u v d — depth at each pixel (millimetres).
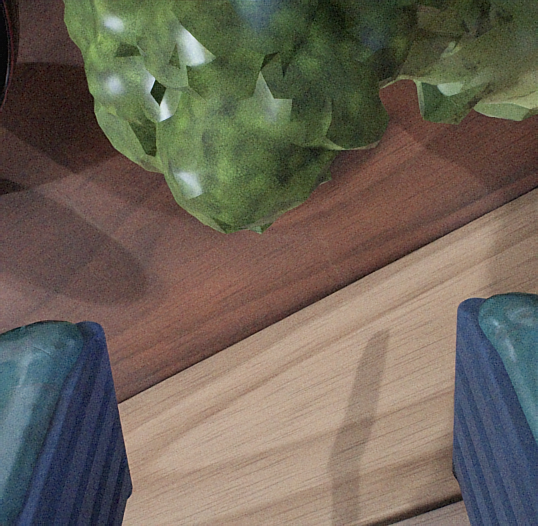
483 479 101
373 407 434
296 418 467
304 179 250
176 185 264
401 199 452
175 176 260
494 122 414
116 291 517
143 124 274
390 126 419
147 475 529
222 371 532
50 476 87
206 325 533
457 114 321
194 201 262
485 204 450
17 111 427
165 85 252
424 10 246
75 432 95
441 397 408
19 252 498
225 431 501
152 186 456
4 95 324
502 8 309
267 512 446
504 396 92
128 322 536
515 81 322
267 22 229
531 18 316
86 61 273
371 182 445
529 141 420
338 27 244
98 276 508
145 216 472
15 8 308
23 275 512
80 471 95
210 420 516
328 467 434
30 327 107
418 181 442
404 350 439
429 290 449
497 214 444
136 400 579
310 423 458
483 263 433
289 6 230
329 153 251
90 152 443
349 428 437
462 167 434
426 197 450
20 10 388
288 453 458
